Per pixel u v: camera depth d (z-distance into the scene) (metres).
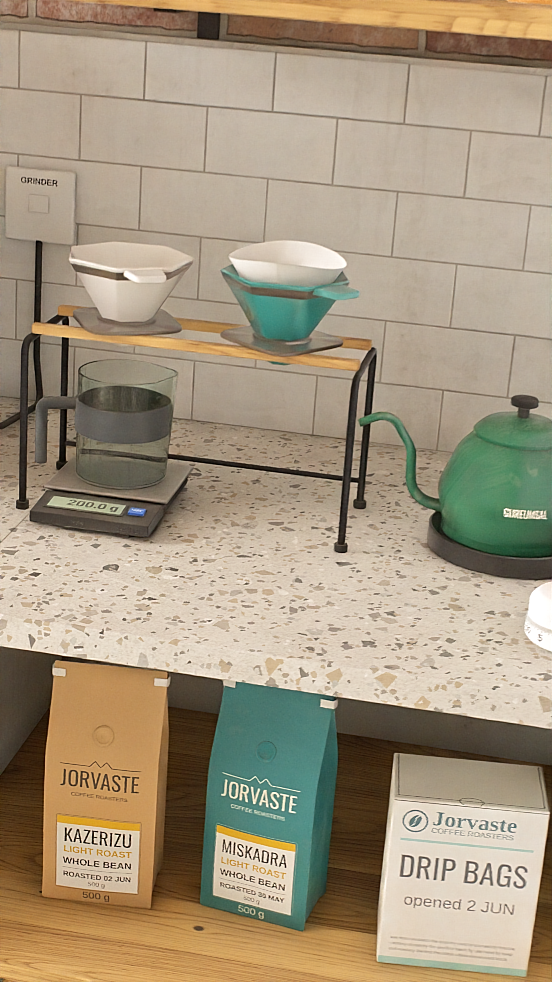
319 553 1.595
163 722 1.678
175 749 2.005
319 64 1.804
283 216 1.868
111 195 1.900
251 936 1.653
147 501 1.635
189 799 1.896
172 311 1.932
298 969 1.607
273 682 1.381
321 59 1.802
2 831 1.806
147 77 1.846
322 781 1.653
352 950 1.643
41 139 1.894
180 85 1.842
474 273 1.847
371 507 1.728
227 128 1.848
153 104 1.855
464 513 1.571
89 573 1.511
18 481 1.731
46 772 1.642
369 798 1.926
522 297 1.845
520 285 1.841
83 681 1.639
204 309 1.924
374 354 1.647
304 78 1.812
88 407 1.630
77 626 1.401
